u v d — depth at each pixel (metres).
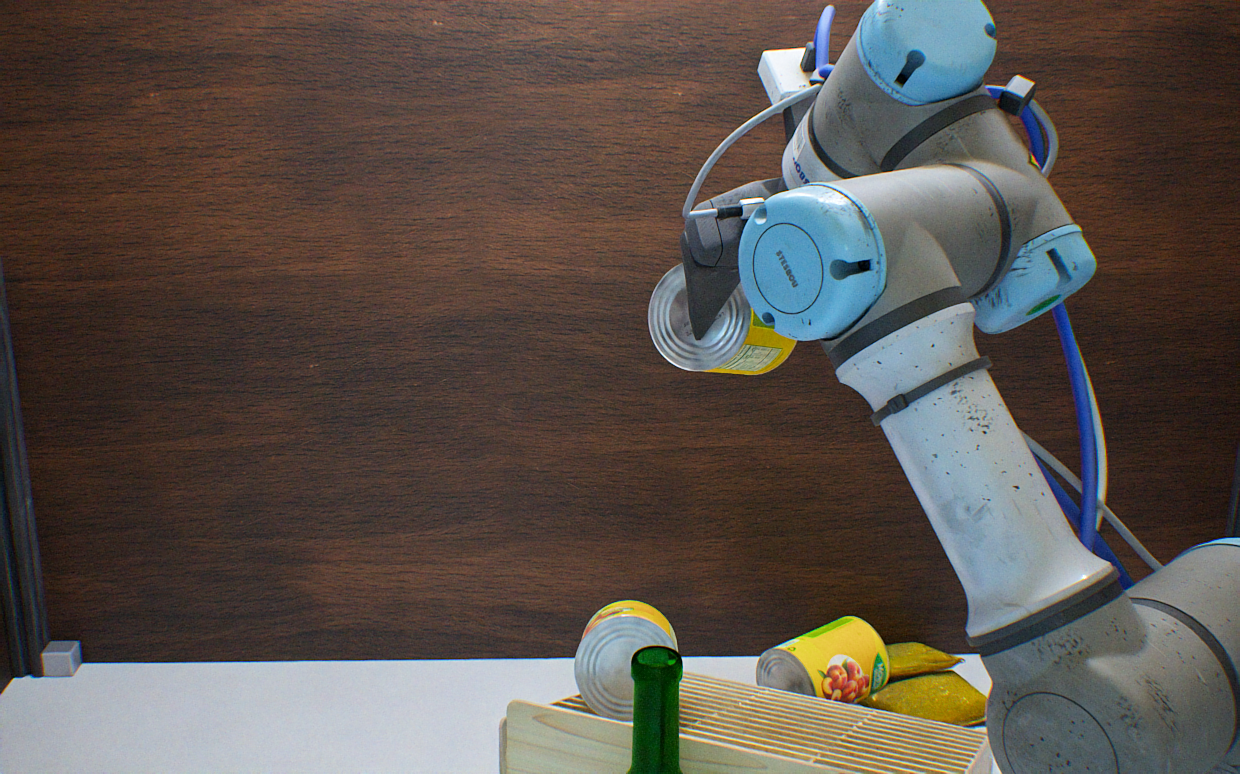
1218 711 0.524
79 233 1.266
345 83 1.233
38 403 1.313
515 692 1.345
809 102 0.772
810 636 1.260
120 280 1.280
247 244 1.274
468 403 1.326
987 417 0.543
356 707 1.317
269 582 1.375
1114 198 1.286
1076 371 0.653
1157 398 1.346
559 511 1.362
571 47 1.230
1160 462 1.366
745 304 0.909
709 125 1.254
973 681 1.370
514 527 1.366
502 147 1.254
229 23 1.215
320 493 1.349
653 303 0.939
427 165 1.257
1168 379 1.341
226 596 1.378
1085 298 1.314
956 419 0.541
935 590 1.401
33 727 1.280
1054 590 0.520
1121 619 0.522
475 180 1.263
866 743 1.022
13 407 1.302
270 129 1.243
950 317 0.546
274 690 1.346
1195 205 1.290
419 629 1.396
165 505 1.347
